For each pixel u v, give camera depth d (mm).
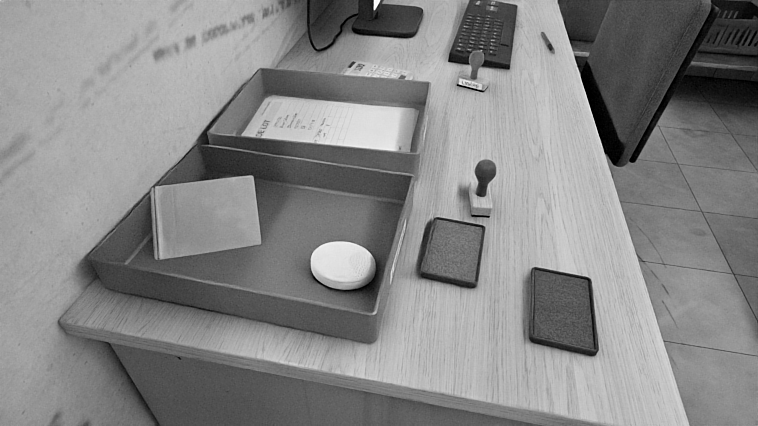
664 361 507
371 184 691
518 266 610
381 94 923
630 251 633
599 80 1368
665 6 1082
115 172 605
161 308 552
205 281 513
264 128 847
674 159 2117
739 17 2406
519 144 831
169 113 702
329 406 585
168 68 685
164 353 580
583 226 670
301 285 576
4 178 454
